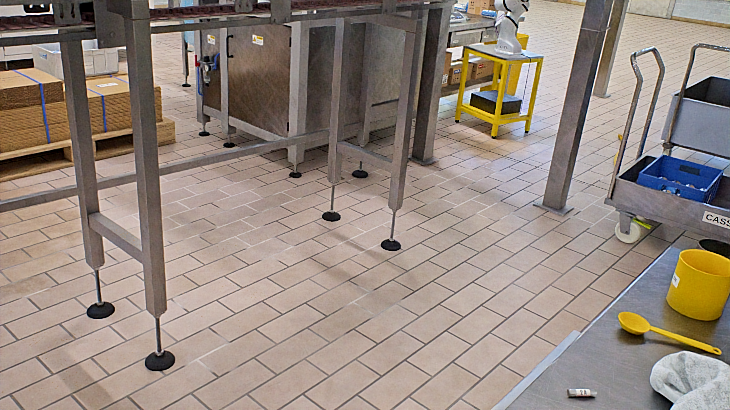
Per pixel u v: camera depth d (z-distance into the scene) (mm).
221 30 3800
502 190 3791
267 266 2793
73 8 1681
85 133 2100
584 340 952
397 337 2399
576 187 3926
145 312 2421
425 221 3326
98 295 2369
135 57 1712
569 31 9749
